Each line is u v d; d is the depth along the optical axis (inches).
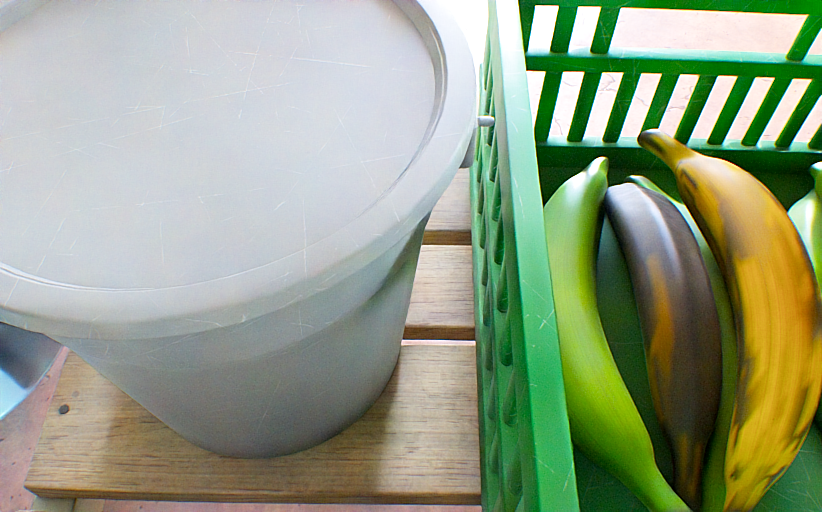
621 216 15.36
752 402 12.01
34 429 19.79
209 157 9.24
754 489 11.57
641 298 13.67
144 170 9.09
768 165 19.07
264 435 12.99
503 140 11.47
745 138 18.53
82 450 14.61
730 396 13.42
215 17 11.24
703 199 14.69
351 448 14.66
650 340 13.19
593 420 12.82
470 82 9.86
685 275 13.43
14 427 19.82
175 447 14.67
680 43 31.34
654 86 29.41
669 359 12.87
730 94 17.31
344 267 7.99
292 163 9.18
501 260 13.01
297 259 7.89
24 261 8.16
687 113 17.83
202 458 14.53
